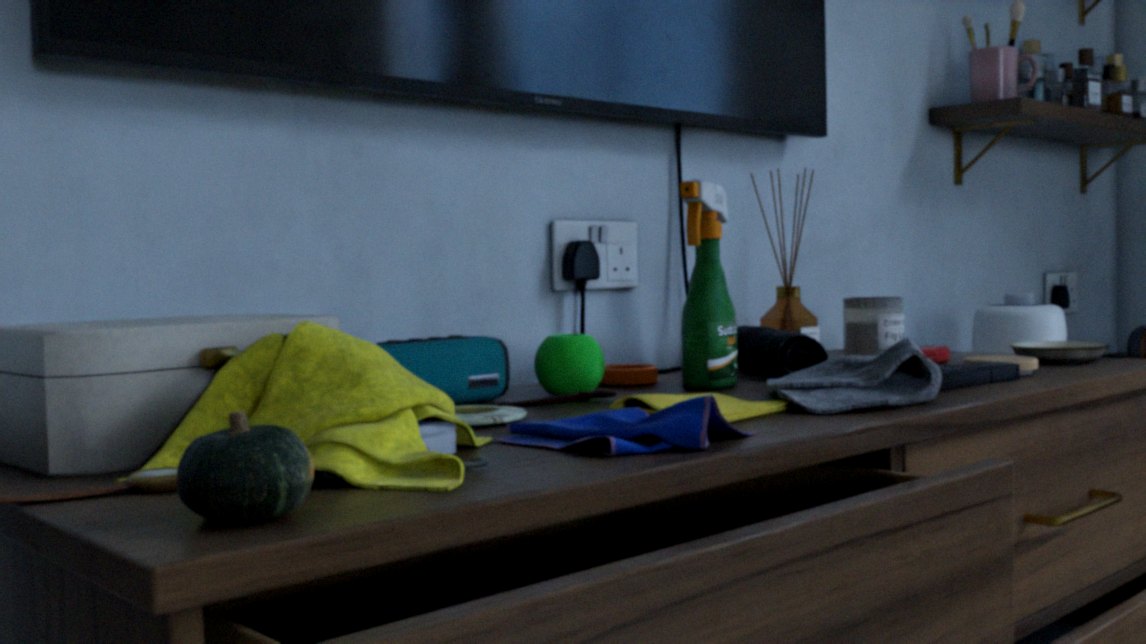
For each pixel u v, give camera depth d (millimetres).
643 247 1485
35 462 777
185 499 601
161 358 803
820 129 1657
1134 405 1339
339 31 1106
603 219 1434
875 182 1860
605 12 1354
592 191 1421
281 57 1064
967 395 1109
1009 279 2186
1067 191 2359
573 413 1044
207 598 540
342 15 1108
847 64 1801
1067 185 2359
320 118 1157
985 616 864
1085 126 2051
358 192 1189
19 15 957
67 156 986
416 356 1065
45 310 975
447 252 1269
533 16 1277
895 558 774
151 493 701
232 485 588
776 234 1679
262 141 1113
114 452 779
